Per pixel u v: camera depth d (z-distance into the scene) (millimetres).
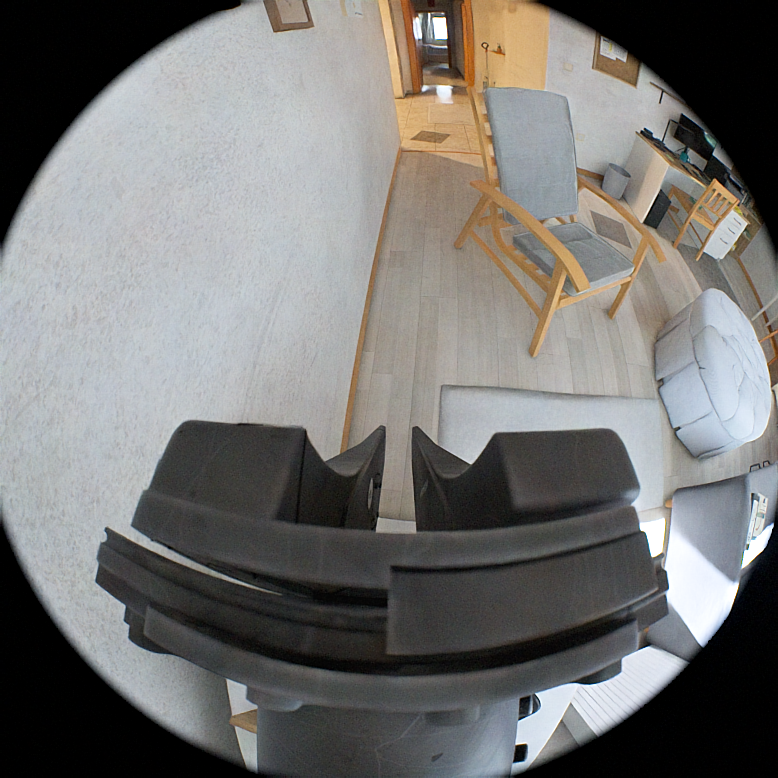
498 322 1379
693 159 928
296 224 655
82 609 111
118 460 242
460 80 3537
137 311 266
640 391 1148
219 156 328
